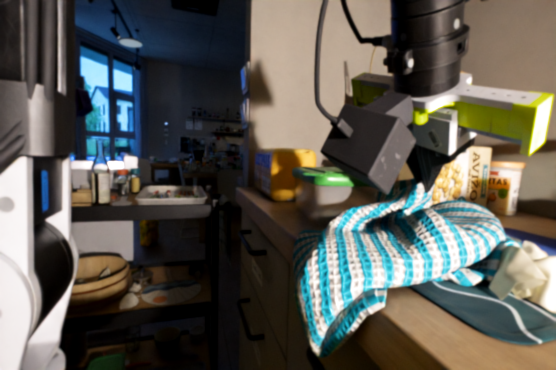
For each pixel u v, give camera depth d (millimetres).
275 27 942
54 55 129
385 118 229
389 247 261
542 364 166
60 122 144
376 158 222
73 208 936
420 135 275
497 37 717
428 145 272
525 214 632
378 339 218
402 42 244
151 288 1214
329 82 1017
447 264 245
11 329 133
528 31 652
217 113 8616
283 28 950
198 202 1096
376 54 1065
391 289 251
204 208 1064
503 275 243
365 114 247
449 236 253
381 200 404
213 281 1095
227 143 8612
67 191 185
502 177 602
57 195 176
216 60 7780
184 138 8016
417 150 289
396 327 199
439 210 363
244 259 859
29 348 186
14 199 133
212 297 1099
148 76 8088
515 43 678
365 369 268
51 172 167
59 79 168
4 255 133
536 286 228
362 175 232
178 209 1036
